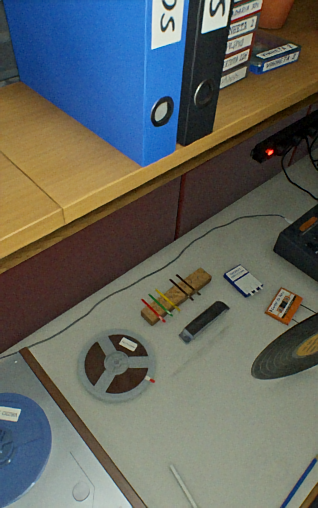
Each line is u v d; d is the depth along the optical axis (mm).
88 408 847
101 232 937
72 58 438
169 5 334
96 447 663
